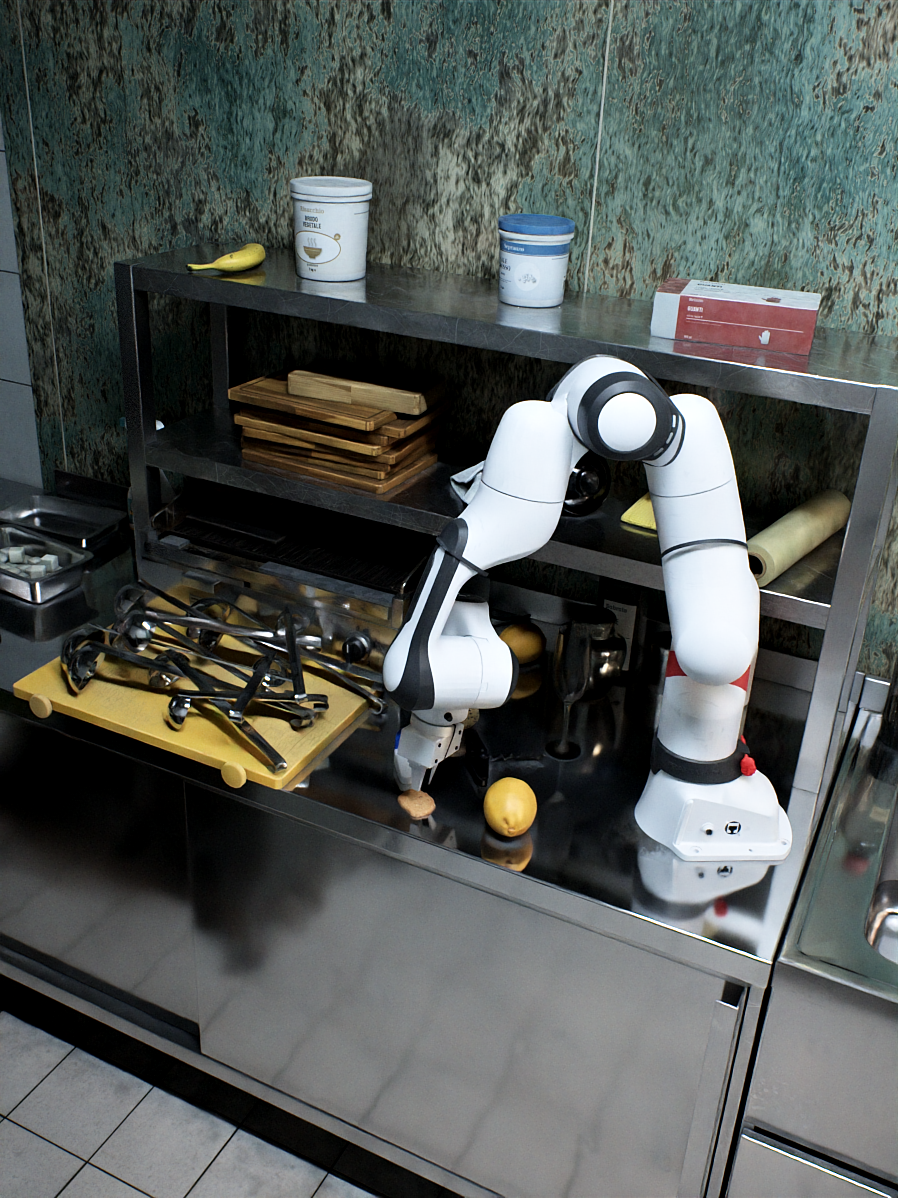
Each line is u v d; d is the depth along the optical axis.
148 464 2.148
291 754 1.783
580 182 1.920
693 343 1.679
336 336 2.242
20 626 2.146
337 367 2.062
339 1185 2.114
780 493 1.966
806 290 1.825
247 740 1.811
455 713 1.636
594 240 1.946
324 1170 2.140
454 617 1.591
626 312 1.838
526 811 1.628
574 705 1.983
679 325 1.685
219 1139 2.189
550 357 1.712
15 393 2.687
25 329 2.597
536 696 2.004
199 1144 2.177
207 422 2.265
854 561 1.621
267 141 2.151
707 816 1.627
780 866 1.626
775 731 1.937
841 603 1.652
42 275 2.516
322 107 2.076
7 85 2.368
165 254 2.094
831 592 1.702
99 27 2.220
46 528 2.445
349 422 1.923
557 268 1.822
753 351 1.653
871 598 1.904
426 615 1.475
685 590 1.484
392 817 1.687
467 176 2.003
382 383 1.986
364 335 2.213
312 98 2.078
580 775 1.801
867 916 1.554
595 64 1.840
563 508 1.899
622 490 2.035
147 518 2.198
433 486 2.013
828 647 1.686
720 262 1.868
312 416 1.956
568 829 1.680
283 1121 2.230
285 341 2.299
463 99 1.956
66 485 2.699
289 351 2.303
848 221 1.761
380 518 1.958
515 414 1.430
